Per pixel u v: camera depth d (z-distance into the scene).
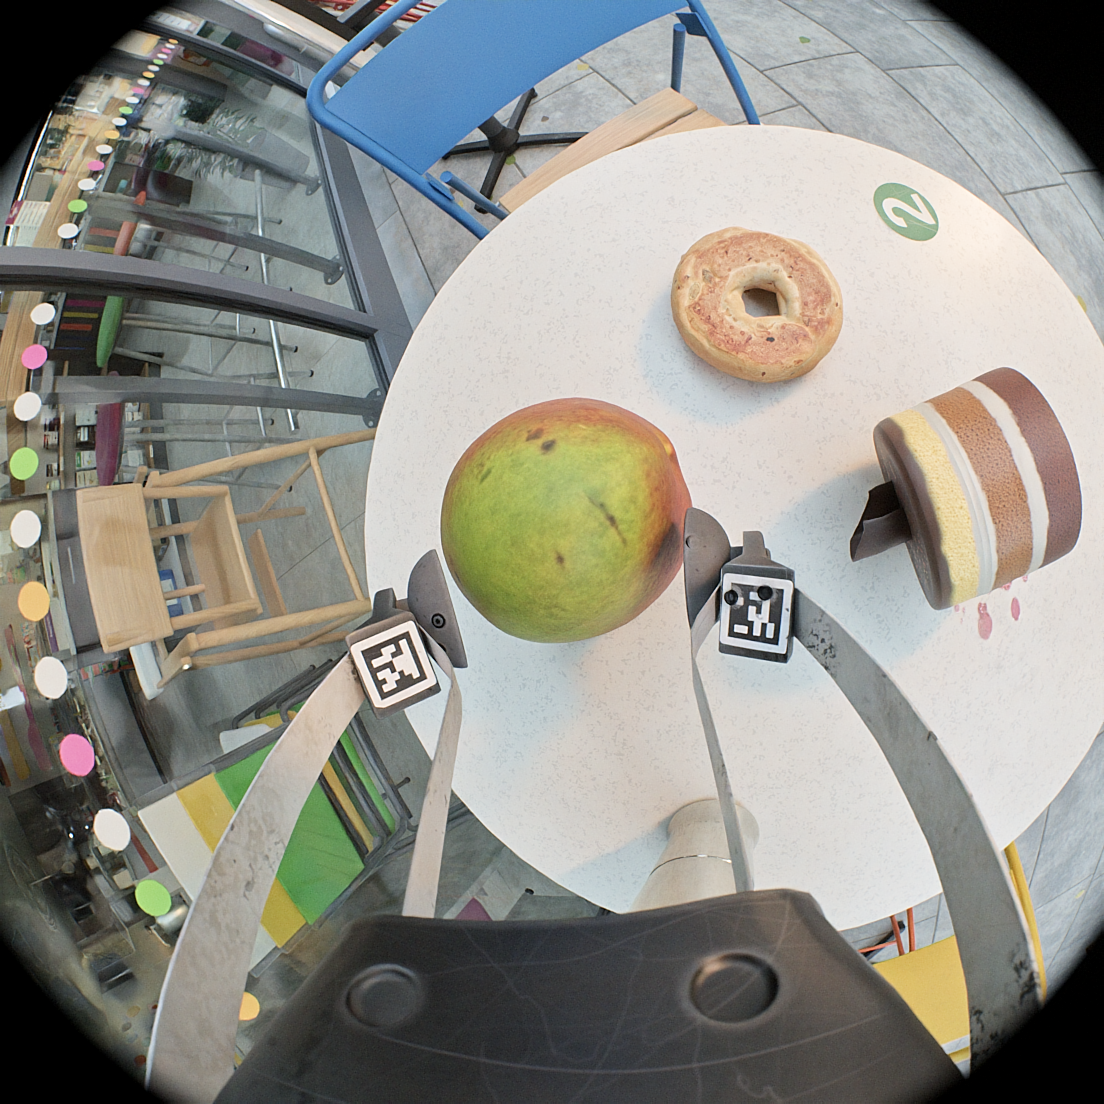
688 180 0.195
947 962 0.193
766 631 0.100
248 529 1.678
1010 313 0.126
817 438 0.197
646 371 0.229
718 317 0.183
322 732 0.083
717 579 0.122
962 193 0.117
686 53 0.664
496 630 0.293
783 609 0.096
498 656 0.295
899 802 0.192
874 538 0.155
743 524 0.220
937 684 0.180
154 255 2.175
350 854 0.680
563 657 0.275
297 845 0.580
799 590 0.093
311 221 1.320
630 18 0.215
